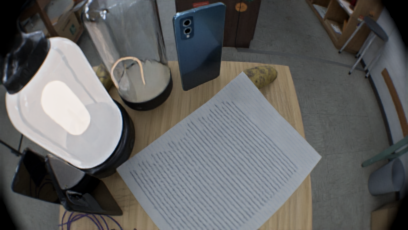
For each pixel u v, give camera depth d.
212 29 0.265
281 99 0.361
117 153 0.279
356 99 1.321
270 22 1.698
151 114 0.347
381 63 1.185
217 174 0.301
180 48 0.268
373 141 1.149
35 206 0.926
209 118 0.342
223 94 0.352
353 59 1.546
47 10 2.249
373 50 1.271
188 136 0.328
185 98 0.361
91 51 1.548
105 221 0.260
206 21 0.247
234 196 0.286
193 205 0.279
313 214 0.960
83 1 1.506
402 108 0.939
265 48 1.521
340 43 1.499
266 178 0.296
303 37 1.623
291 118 0.343
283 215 0.270
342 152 1.124
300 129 0.334
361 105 1.296
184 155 0.314
